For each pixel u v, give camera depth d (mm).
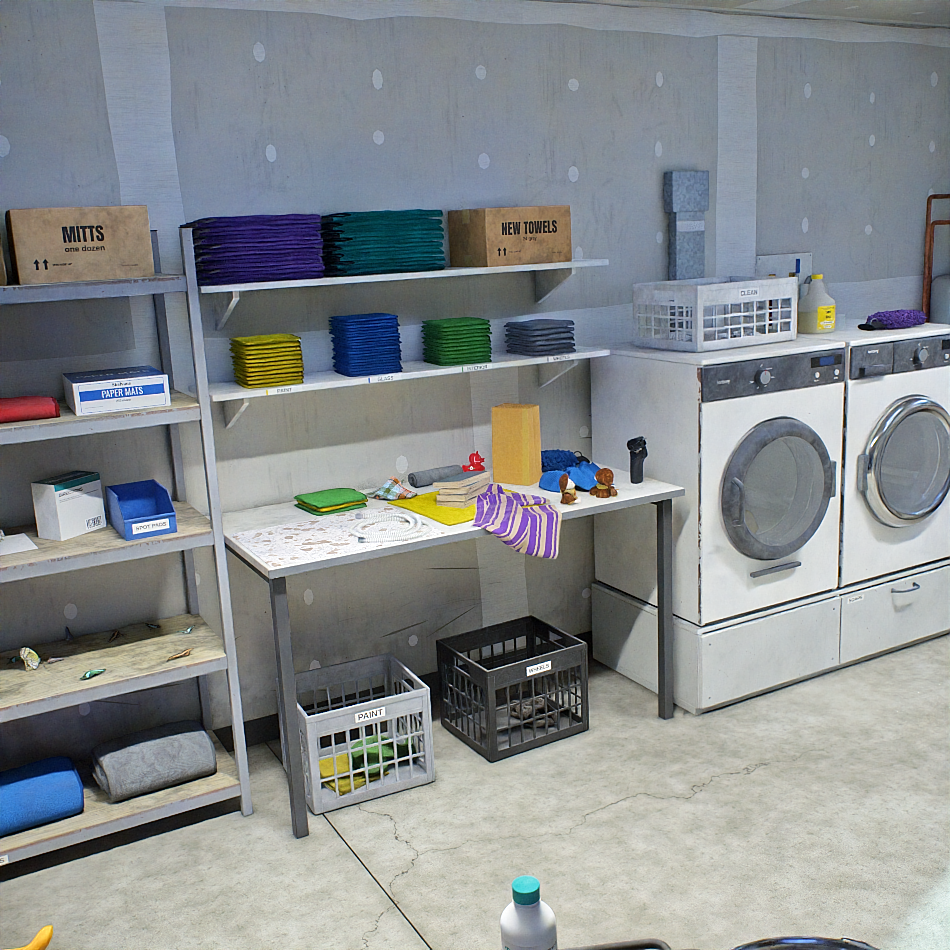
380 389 3854
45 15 3121
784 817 3230
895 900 2816
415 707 3448
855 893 2853
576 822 3257
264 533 3356
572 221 4123
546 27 3921
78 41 3175
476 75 3818
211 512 3154
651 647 4106
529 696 4119
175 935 2815
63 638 3462
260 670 3819
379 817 3338
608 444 4175
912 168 4975
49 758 3353
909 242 5053
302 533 3335
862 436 4066
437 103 3766
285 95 3501
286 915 2876
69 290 2859
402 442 3934
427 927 2798
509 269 3681
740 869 2983
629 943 1410
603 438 4199
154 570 3568
